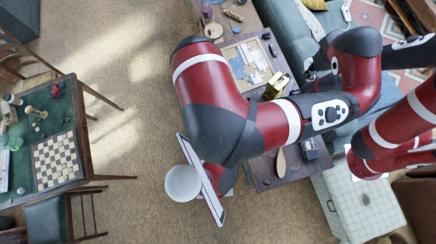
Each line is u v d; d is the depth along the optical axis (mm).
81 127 1269
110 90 2141
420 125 430
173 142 1937
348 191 1323
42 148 1237
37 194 1155
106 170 1917
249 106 297
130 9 2413
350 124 1005
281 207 1713
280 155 969
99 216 1809
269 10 1318
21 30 2264
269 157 1010
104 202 1839
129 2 2445
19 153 1253
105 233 1733
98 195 1861
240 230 1691
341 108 365
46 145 1236
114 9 2436
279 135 306
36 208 1403
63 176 1169
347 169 1359
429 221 1329
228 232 1695
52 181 1175
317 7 1587
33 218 1388
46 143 1237
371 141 579
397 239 1474
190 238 1705
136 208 1804
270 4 1274
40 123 1297
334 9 1665
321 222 1655
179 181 404
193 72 291
